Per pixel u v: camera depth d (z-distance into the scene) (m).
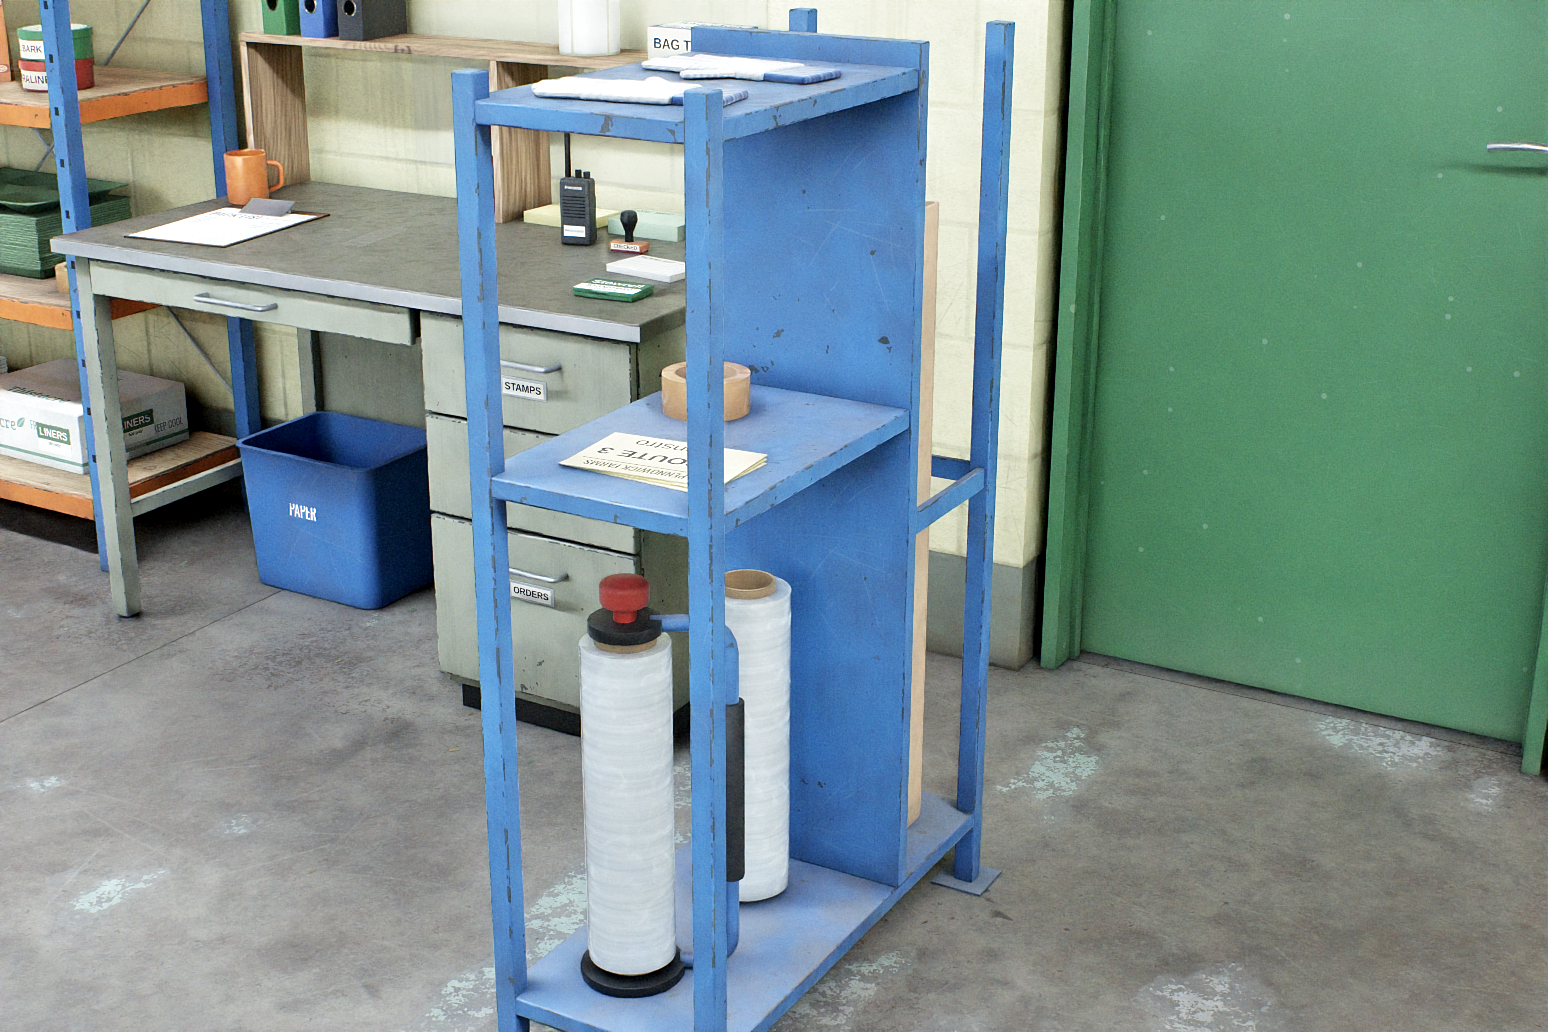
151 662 3.775
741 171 2.573
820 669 2.738
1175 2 3.381
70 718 3.546
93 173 4.578
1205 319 3.518
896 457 2.583
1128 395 3.631
